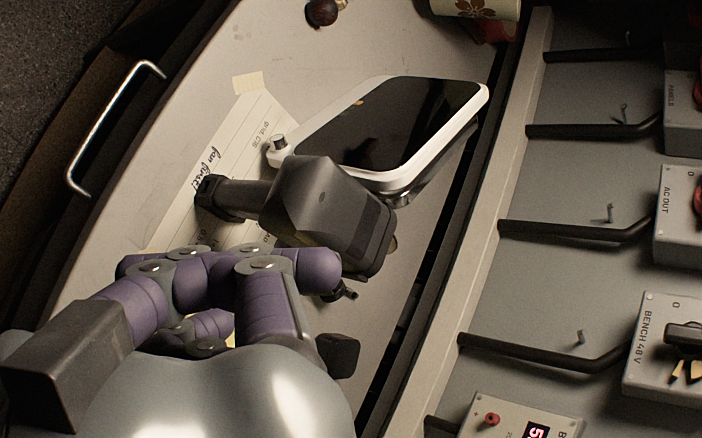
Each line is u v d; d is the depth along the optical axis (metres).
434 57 0.694
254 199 0.367
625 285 0.522
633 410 0.438
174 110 0.399
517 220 0.634
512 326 0.589
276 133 0.488
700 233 0.426
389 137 0.433
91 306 0.089
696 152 0.518
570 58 0.724
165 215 0.404
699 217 0.435
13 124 0.945
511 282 0.622
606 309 0.523
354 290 0.607
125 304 0.144
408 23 0.638
